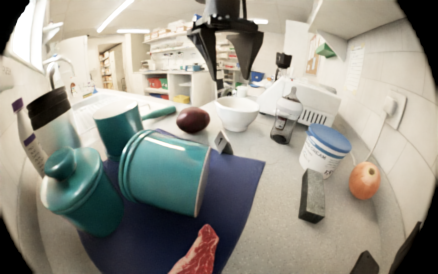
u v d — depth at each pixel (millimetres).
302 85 352
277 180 217
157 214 153
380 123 165
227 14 141
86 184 82
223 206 174
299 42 1624
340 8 145
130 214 145
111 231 110
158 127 362
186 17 2419
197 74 2063
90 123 381
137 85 2811
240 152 285
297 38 1605
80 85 1206
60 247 52
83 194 76
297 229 135
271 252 113
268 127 396
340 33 302
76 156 108
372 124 202
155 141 135
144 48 2735
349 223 115
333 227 121
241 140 326
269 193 194
